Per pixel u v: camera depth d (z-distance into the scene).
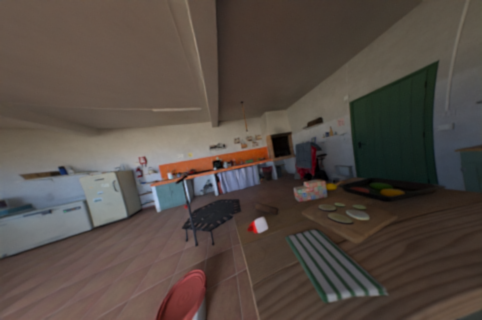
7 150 3.482
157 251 1.864
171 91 2.444
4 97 2.441
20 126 3.406
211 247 1.672
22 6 1.367
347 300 0.318
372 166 2.619
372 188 0.847
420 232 0.487
